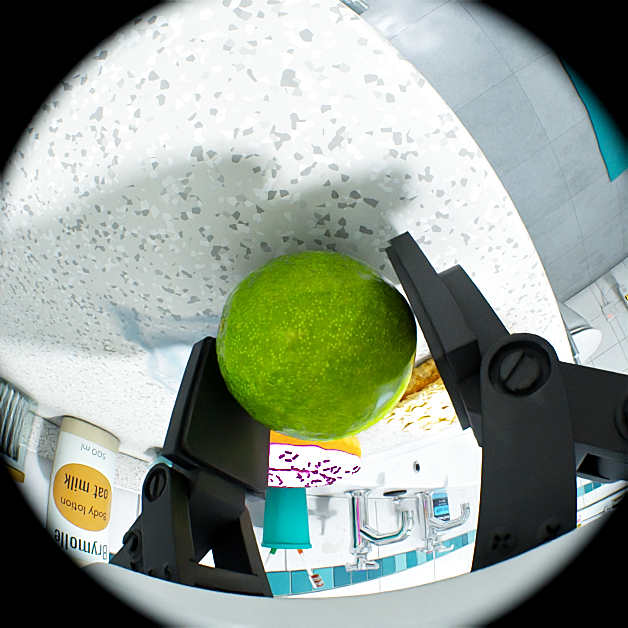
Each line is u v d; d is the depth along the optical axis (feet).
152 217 0.255
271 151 0.218
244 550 0.188
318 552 1.474
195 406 0.223
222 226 0.271
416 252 0.204
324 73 0.170
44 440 0.801
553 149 2.527
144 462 1.114
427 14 1.619
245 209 0.259
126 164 0.208
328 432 0.220
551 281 4.243
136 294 0.333
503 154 2.711
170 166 0.218
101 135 0.181
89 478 0.662
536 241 3.630
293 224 0.274
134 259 0.292
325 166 0.231
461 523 1.612
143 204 0.243
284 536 1.139
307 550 1.439
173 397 0.556
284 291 0.208
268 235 0.282
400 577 1.717
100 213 0.242
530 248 0.294
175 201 0.245
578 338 2.883
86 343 0.414
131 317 0.362
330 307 0.203
